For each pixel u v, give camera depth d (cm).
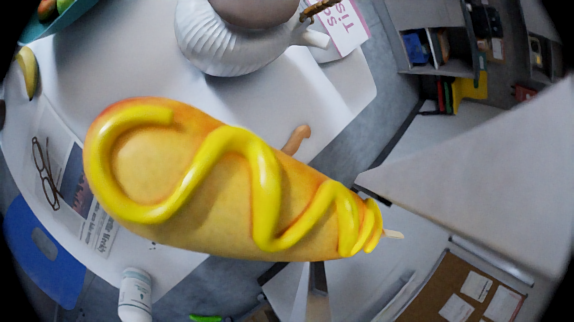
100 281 68.9
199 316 123.0
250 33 14.4
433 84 178.7
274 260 5.3
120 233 23.1
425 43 127.5
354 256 120.1
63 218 14.5
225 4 10.0
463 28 91.8
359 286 101.2
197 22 11.9
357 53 38.2
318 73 34.8
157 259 28.2
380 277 98.1
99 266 20.5
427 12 86.7
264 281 139.7
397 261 99.5
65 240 14.9
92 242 19.1
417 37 116.3
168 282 30.4
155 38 18.9
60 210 14.0
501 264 45.7
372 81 43.1
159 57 20.4
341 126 41.7
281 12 12.1
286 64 31.1
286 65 31.1
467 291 53.4
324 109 38.0
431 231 98.6
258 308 132.3
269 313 136.3
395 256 102.9
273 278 138.6
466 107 143.3
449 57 125.4
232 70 17.9
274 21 12.5
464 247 73.8
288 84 32.5
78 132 15.6
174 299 108.1
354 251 6.2
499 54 70.3
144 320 16.6
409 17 103.8
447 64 119.6
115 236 22.6
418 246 97.7
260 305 133.9
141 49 18.4
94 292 64.0
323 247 5.6
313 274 6.6
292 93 33.4
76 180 16.3
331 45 27.0
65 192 14.9
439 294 65.3
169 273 30.2
